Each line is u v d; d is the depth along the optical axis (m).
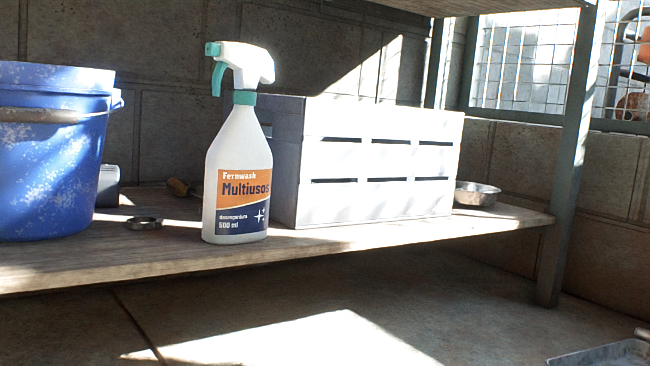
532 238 1.290
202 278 1.104
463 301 1.113
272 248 0.668
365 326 0.942
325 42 1.191
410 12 1.331
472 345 0.902
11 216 0.576
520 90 1.854
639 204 1.077
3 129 0.547
